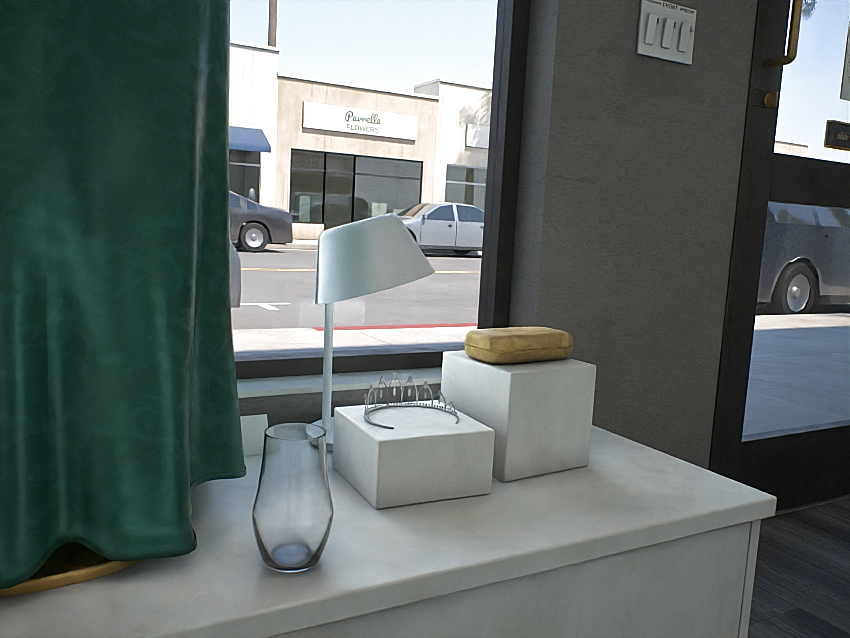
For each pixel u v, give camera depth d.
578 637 0.897
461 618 0.803
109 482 0.696
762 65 1.750
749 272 1.831
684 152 1.660
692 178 1.684
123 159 0.697
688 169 1.674
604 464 1.138
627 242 1.612
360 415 1.012
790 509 2.065
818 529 1.945
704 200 1.714
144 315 0.710
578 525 0.898
